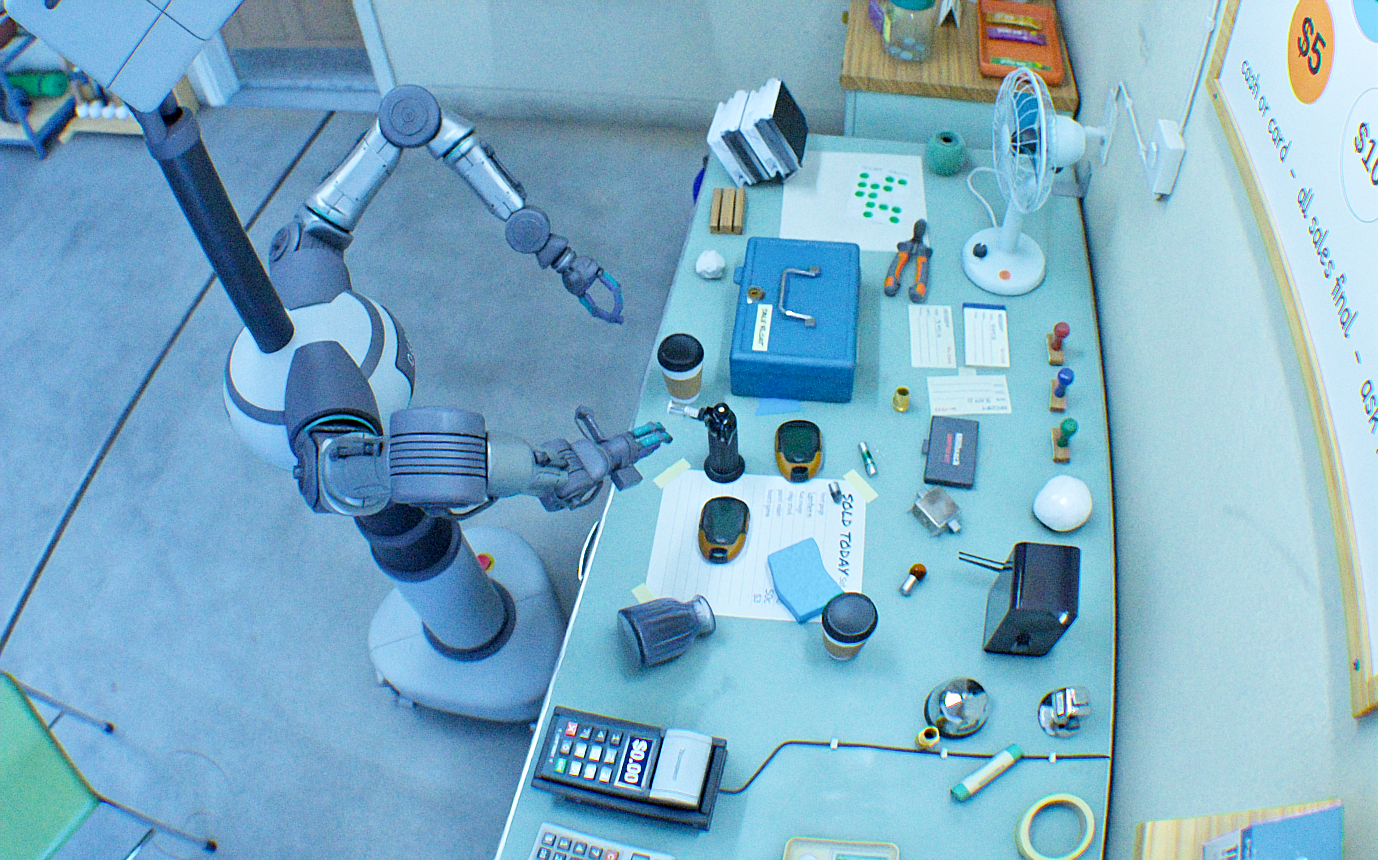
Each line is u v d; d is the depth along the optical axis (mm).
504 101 3154
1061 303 1380
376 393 998
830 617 947
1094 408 1225
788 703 971
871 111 1775
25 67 3680
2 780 1086
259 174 3113
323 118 3336
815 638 1031
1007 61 1682
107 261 2843
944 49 1763
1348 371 532
